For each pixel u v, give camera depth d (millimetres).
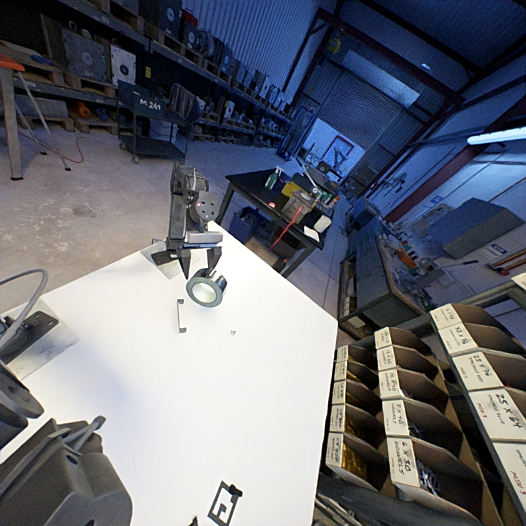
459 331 603
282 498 489
